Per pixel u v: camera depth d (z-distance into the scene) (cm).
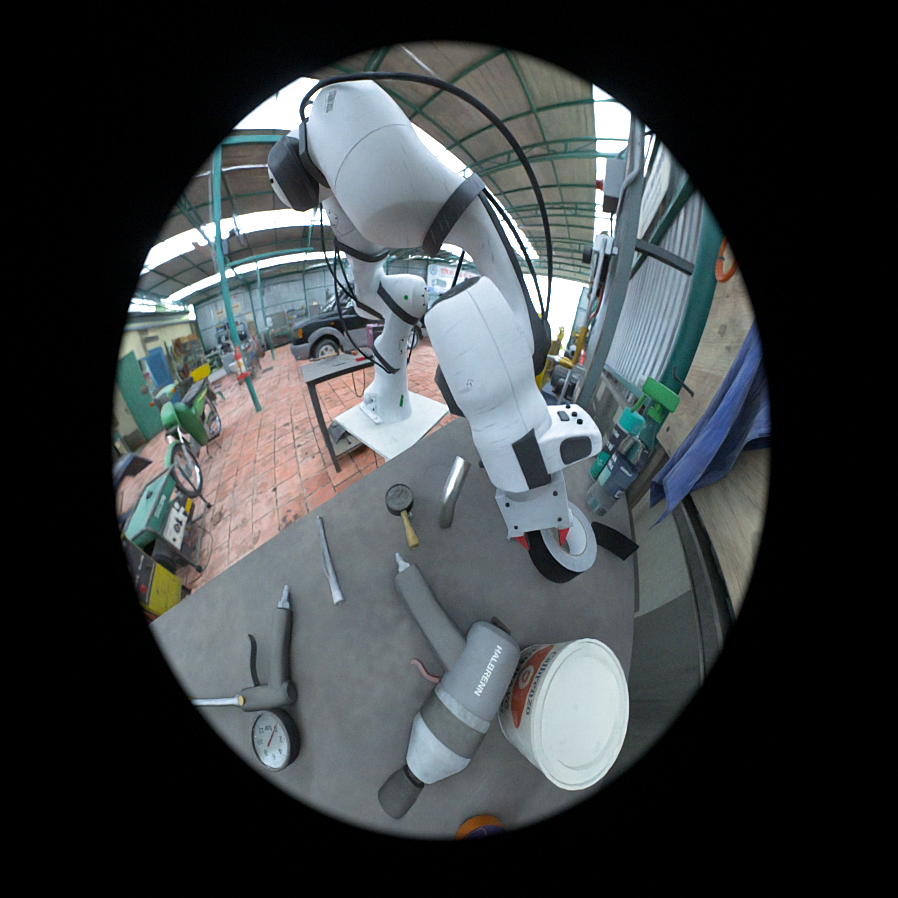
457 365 12.7
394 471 35.3
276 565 17.1
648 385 17.1
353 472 140.4
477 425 15.2
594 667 6.8
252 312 519.7
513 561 23.3
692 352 16.8
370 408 57.8
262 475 117.3
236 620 9.0
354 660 12.2
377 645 14.0
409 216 10.1
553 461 13.1
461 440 45.2
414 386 289.7
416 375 332.0
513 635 15.6
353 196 7.9
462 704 7.6
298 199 9.0
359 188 7.4
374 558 22.1
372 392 52.5
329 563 19.3
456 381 13.6
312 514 25.1
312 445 158.3
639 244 19.2
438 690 9.4
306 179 7.2
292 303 683.9
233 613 9.3
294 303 693.3
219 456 116.9
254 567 15.3
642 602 18.0
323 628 13.7
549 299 15.9
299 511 103.5
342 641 13.4
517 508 19.4
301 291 691.4
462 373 12.7
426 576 21.3
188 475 62.4
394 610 17.5
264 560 16.8
